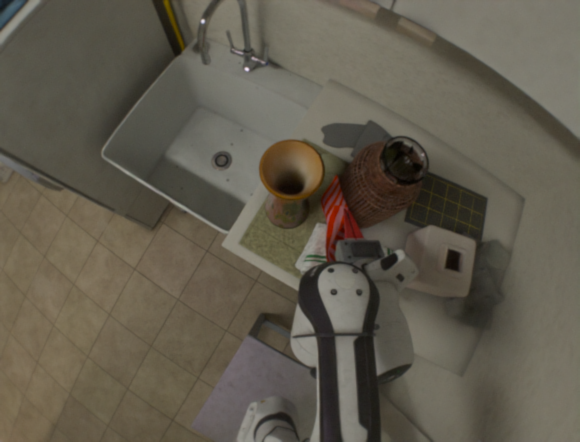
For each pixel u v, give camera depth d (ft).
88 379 4.858
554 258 1.886
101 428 4.632
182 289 5.314
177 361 5.020
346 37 2.282
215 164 3.924
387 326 1.233
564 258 1.767
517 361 1.753
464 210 2.601
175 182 3.865
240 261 5.446
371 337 0.959
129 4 2.294
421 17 0.841
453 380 2.370
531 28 0.613
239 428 2.642
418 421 2.448
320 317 0.998
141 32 2.685
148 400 4.828
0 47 1.402
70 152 2.728
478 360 2.207
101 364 4.943
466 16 0.733
